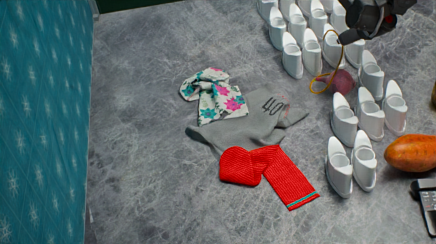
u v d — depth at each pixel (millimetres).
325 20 1535
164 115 1428
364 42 1444
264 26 1672
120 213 1214
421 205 1136
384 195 1181
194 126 1373
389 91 1310
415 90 1407
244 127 1356
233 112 1387
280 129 1347
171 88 1504
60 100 1182
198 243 1139
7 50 901
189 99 1461
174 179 1269
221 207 1199
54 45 1214
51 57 1171
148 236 1163
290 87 1460
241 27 1679
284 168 1255
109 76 1567
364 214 1151
